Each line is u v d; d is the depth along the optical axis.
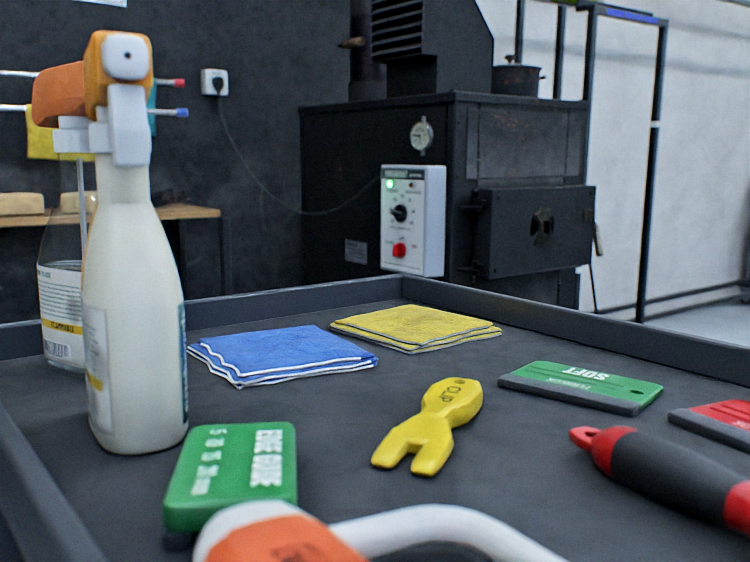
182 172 2.481
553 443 0.426
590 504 0.352
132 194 0.416
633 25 3.966
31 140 2.015
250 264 2.700
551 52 3.581
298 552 0.231
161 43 2.374
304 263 2.480
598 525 0.333
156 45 2.365
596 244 2.089
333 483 0.372
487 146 1.886
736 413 0.464
